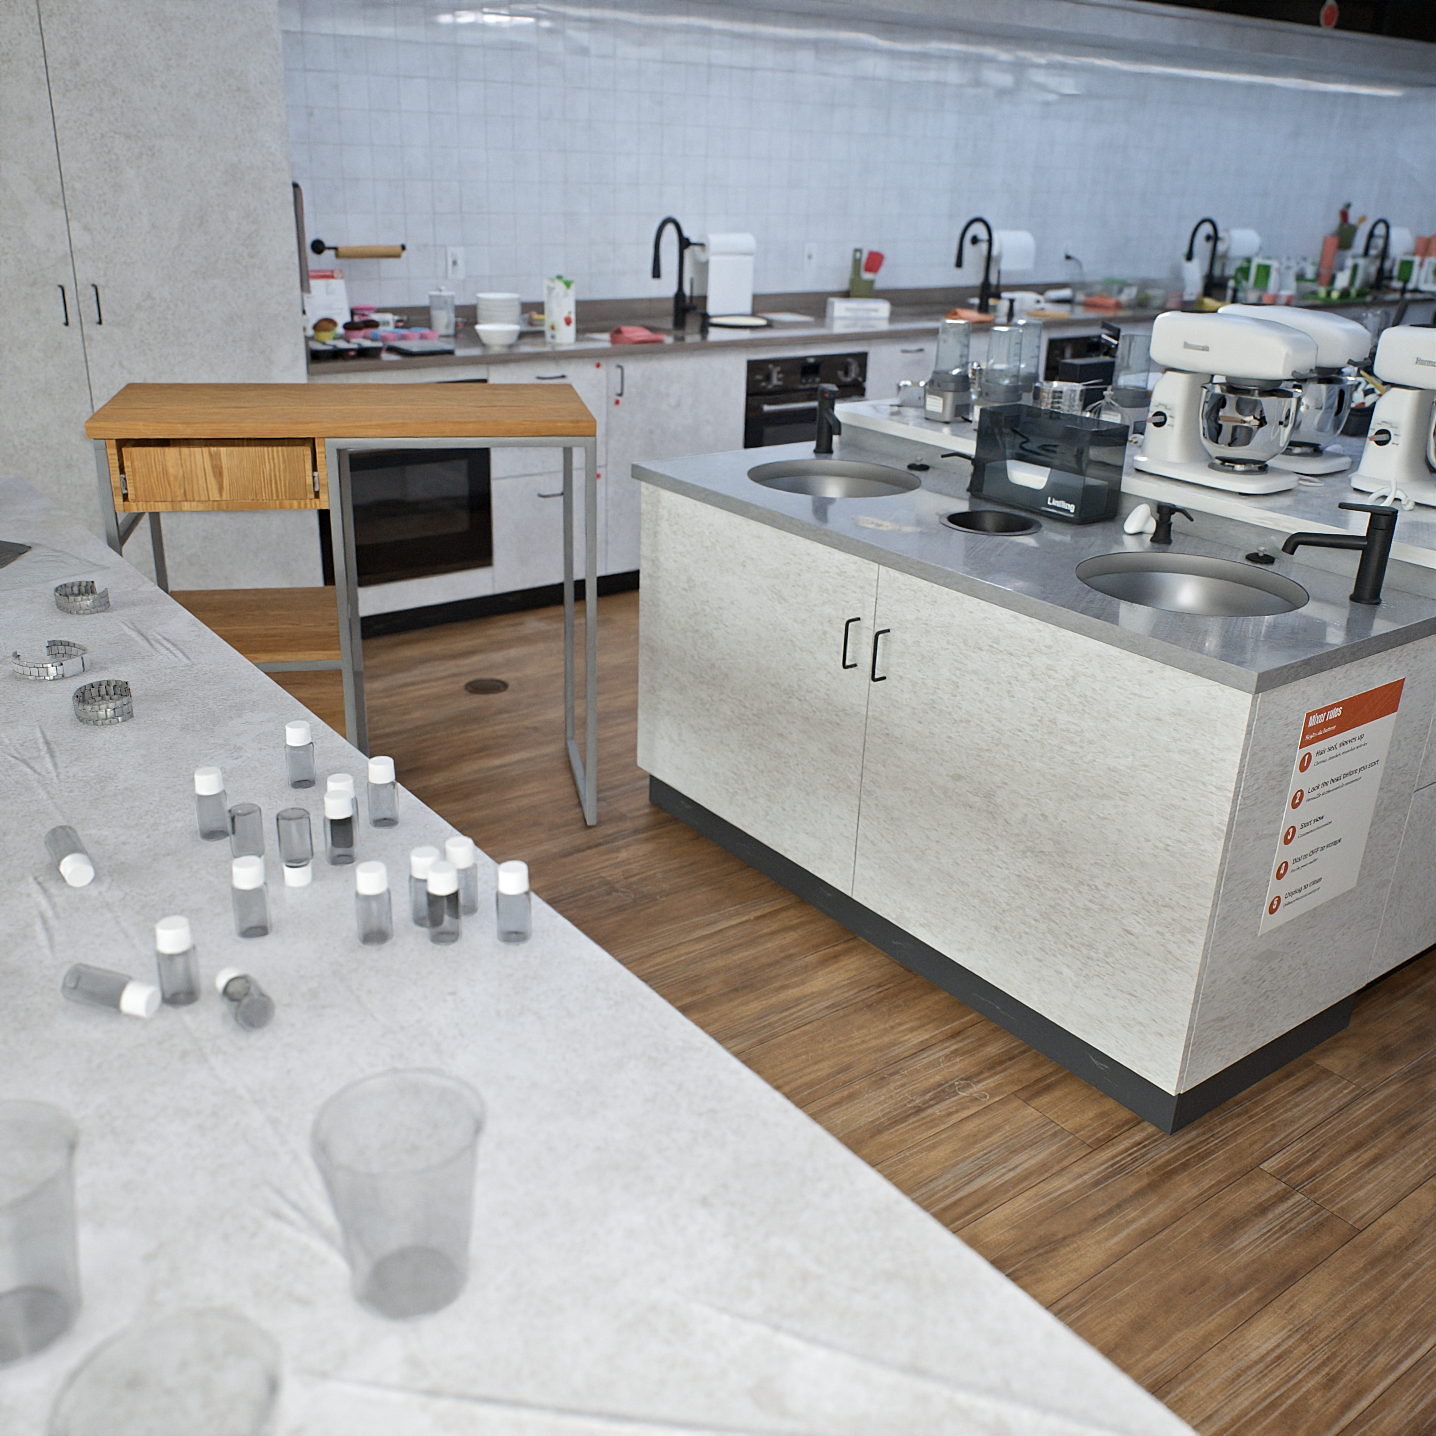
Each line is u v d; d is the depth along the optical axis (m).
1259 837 2.193
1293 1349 1.955
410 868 1.593
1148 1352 1.941
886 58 5.828
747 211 5.655
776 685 2.951
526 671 4.358
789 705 2.929
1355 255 8.434
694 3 5.208
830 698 2.816
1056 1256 2.105
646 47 5.148
